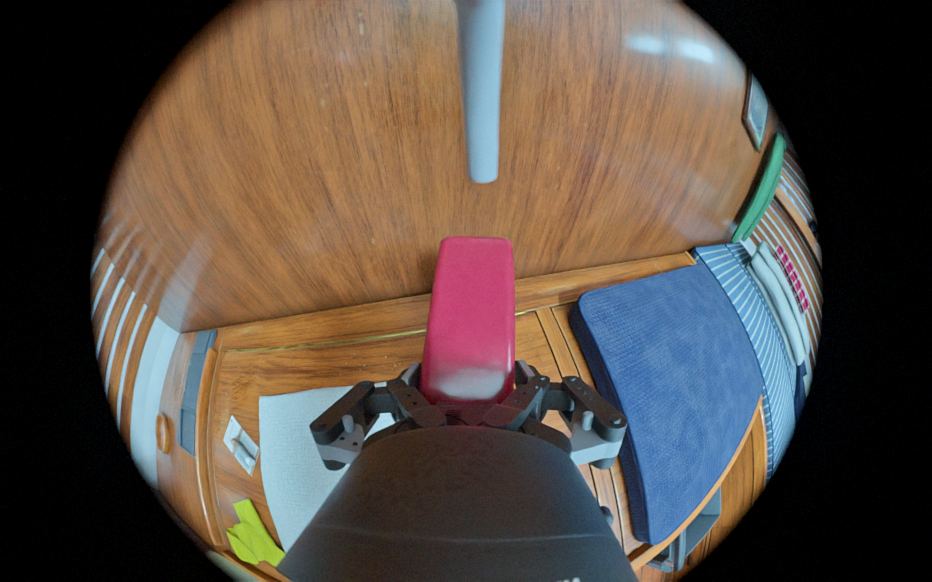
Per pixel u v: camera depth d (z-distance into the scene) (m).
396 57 0.107
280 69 0.076
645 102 0.135
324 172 0.178
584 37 0.086
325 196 0.199
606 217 0.300
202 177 0.108
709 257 0.390
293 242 0.232
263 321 0.330
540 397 0.097
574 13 0.063
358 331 0.323
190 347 0.265
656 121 0.154
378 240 0.266
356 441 0.072
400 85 0.130
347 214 0.225
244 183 0.147
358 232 0.249
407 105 0.148
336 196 0.204
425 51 0.107
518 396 0.091
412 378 0.135
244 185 0.148
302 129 0.134
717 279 0.335
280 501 0.134
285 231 0.215
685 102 0.109
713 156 0.172
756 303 0.245
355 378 0.275
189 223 0.135
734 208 0.305
